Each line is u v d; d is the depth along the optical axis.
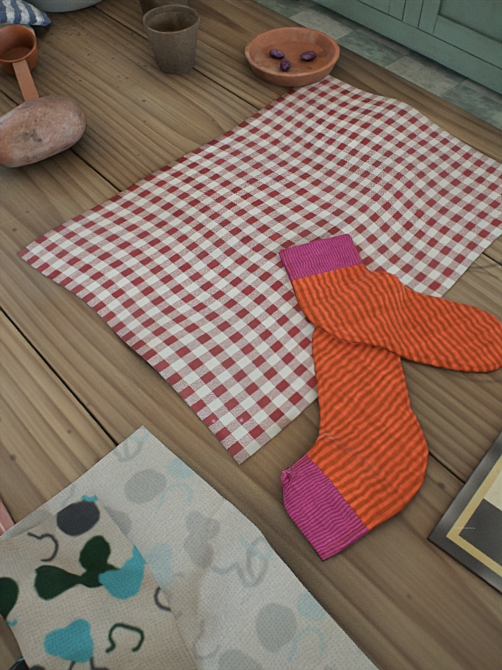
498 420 0.476
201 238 0.589
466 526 0.425
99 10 0.857
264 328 0.530
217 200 0.621
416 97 0.721
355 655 0.376
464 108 1.952
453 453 0.461
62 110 0.632
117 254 0.582
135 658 0.377
